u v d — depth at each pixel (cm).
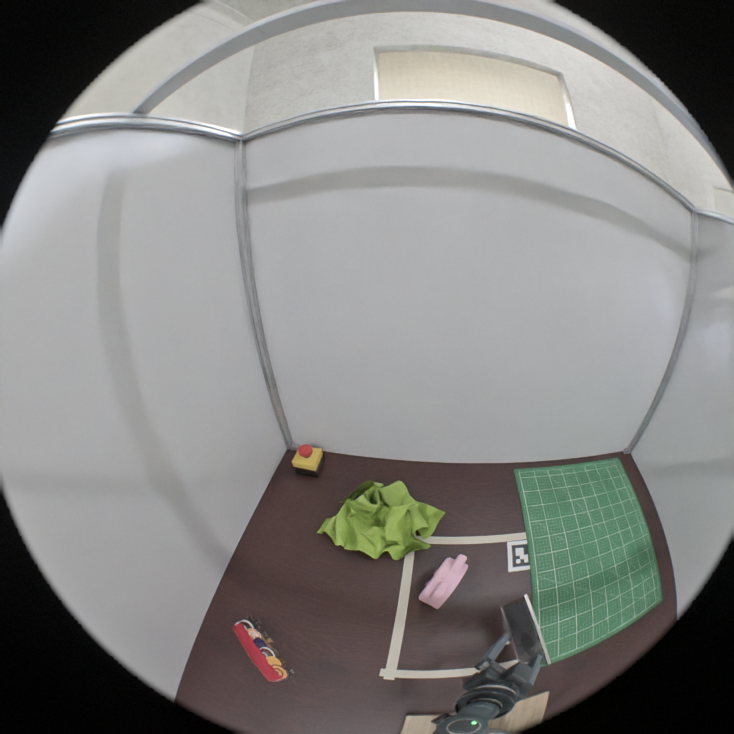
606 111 39.4
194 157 28.2
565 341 48.6
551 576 34.1
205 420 42.6
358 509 53.8
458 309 50.3
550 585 32.1
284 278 53.0
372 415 66.7
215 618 26.7
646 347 43.1
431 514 53.0
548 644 18.2
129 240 21.7
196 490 37.4
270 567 42.6
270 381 64.6
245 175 42.0
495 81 55.0
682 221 22.9
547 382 54.1
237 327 52.4
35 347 8.3
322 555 47.1
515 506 54.6
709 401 22.5
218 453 45.7
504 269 44.7
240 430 54.0
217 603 30.5
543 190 35.2
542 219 38.2
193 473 37.5
